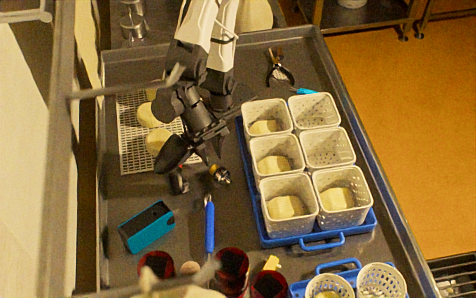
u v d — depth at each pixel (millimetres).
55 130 390
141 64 1427
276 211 1053
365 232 1070
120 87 442
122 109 1311
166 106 968
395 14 2704
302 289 991
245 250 1054
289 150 1174
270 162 1131
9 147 757
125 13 1874
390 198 1091
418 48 2770
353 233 1064
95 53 1053
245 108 1204
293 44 1473
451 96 2534
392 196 1087
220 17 1107
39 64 995
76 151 1199
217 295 471
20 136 815
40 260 320
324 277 933
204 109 1053
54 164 370
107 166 1199
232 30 1149
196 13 987
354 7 2736
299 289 990
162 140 1196
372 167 1170
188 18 991
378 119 2442
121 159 1206
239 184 1160
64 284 346
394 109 2482
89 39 1007
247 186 1157
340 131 1148
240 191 1148
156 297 359
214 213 1112
